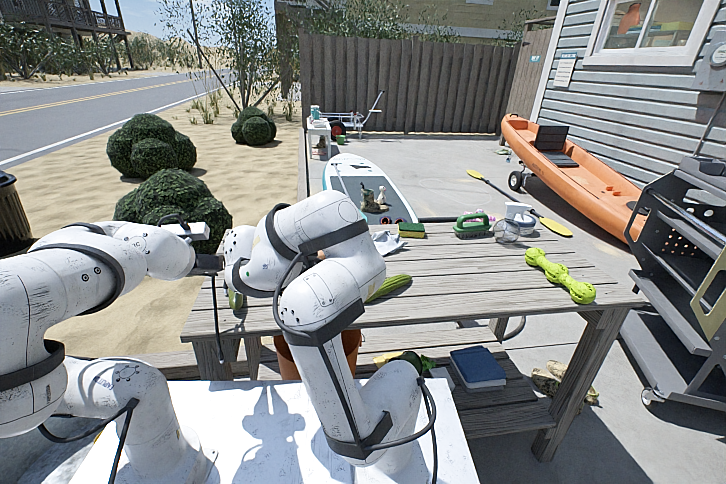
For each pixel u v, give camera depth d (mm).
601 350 1063
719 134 2897
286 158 5311
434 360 1471
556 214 3702
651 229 1832
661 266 1902
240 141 6048
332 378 387
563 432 1258
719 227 1680
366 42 6707
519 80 6226
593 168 3814
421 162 5448
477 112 7649
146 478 554
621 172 3807
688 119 3140
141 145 3922
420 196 4025
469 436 1179
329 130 5195
